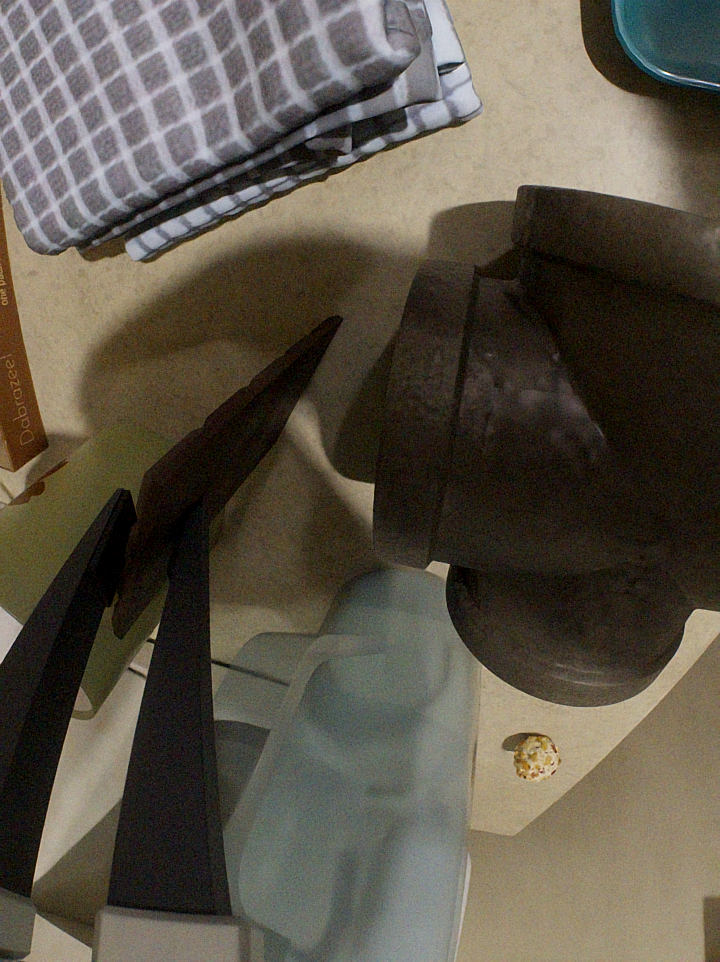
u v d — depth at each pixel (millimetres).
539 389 96
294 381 162
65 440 262
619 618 114
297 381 168
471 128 129
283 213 161
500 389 98
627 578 106
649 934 360
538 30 104
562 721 290
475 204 143
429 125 120
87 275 195
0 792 57
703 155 111
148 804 61
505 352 99
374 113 92
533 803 377
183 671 83
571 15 98
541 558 111
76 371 229
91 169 108
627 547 101
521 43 108
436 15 91
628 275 74
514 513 104
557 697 133
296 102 84
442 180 142
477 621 146
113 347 214
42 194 115
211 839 61
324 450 217
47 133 103
